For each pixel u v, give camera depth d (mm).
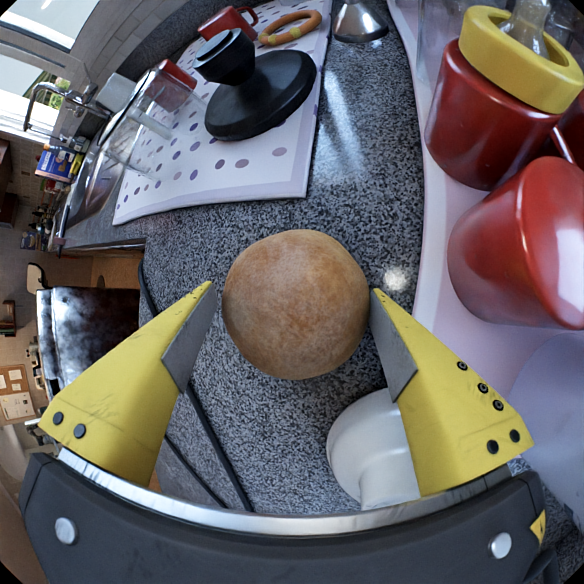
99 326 830
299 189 145
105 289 940
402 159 121
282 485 149
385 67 120
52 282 1965
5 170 459
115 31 186
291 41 155
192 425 196
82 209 456
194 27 256
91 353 744
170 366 66
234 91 142
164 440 224
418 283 112
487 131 56
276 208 159
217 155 182
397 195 123
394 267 124
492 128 53
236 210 175
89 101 326
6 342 1249
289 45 155
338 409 134
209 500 192
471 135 65
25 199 1184
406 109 117
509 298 55
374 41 122
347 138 137
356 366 131
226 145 178
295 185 146
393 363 79
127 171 285
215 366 180
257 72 131
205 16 229
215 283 182
